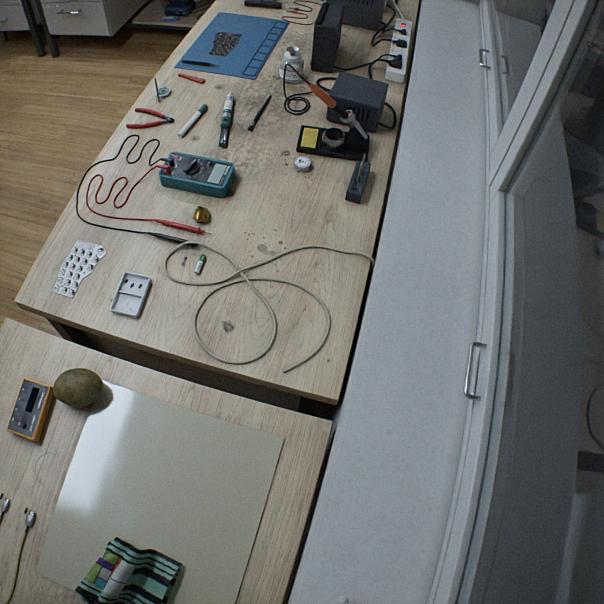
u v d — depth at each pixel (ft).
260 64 4.384
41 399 2.710
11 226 6.591
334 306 3.194
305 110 4.077
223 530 2.483
